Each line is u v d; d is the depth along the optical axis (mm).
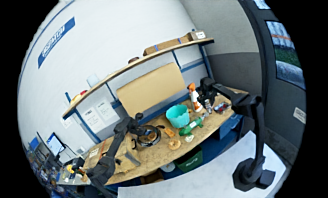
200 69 1068
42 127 481
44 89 436
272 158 148
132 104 707
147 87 704
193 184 351
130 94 678
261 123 158
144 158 590
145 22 694
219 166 371
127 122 436
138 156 589
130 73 841
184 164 782
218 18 501
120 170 498
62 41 390
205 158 969
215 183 295
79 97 551
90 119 806
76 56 569
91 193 731
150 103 752
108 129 934
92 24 498
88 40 563
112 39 662
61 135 673
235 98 259
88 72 686
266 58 352
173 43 623
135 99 703
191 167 880
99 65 709
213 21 582
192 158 786
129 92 673
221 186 260
